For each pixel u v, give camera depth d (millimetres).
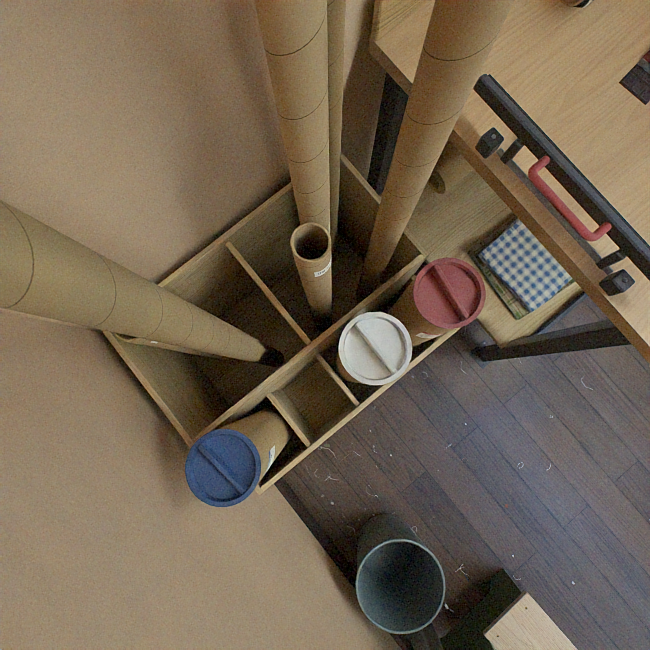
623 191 763
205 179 857
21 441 586
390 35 799
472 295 832
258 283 1050
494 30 349
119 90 562
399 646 1417
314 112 468
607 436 1594
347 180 1126
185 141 727
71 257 284
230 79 679
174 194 828
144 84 580
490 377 1619
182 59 588
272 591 913
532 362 1626
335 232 1262
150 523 709
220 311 1485
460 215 1421
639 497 1569
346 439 1593
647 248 657
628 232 659
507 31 800
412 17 803
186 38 566
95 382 884
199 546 789
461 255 1405
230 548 886
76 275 289
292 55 380
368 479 1576
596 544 1550
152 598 592
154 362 1137
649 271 664
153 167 726
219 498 788
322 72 419
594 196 666
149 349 1177
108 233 790
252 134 839
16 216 240
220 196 948
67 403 744
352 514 1562
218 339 659
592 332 898
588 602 1527
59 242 275
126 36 509
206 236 1057
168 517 767
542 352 1152
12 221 234
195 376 1388
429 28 376
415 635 1287
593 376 1620
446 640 1442
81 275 295
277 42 369
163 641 555
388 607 1332
